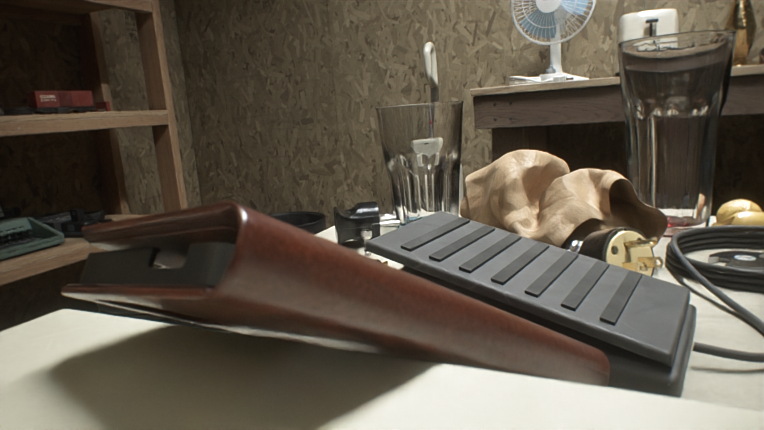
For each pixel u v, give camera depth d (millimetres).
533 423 106
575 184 417
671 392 215
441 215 342
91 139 2247
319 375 132
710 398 222
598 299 254
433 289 133
